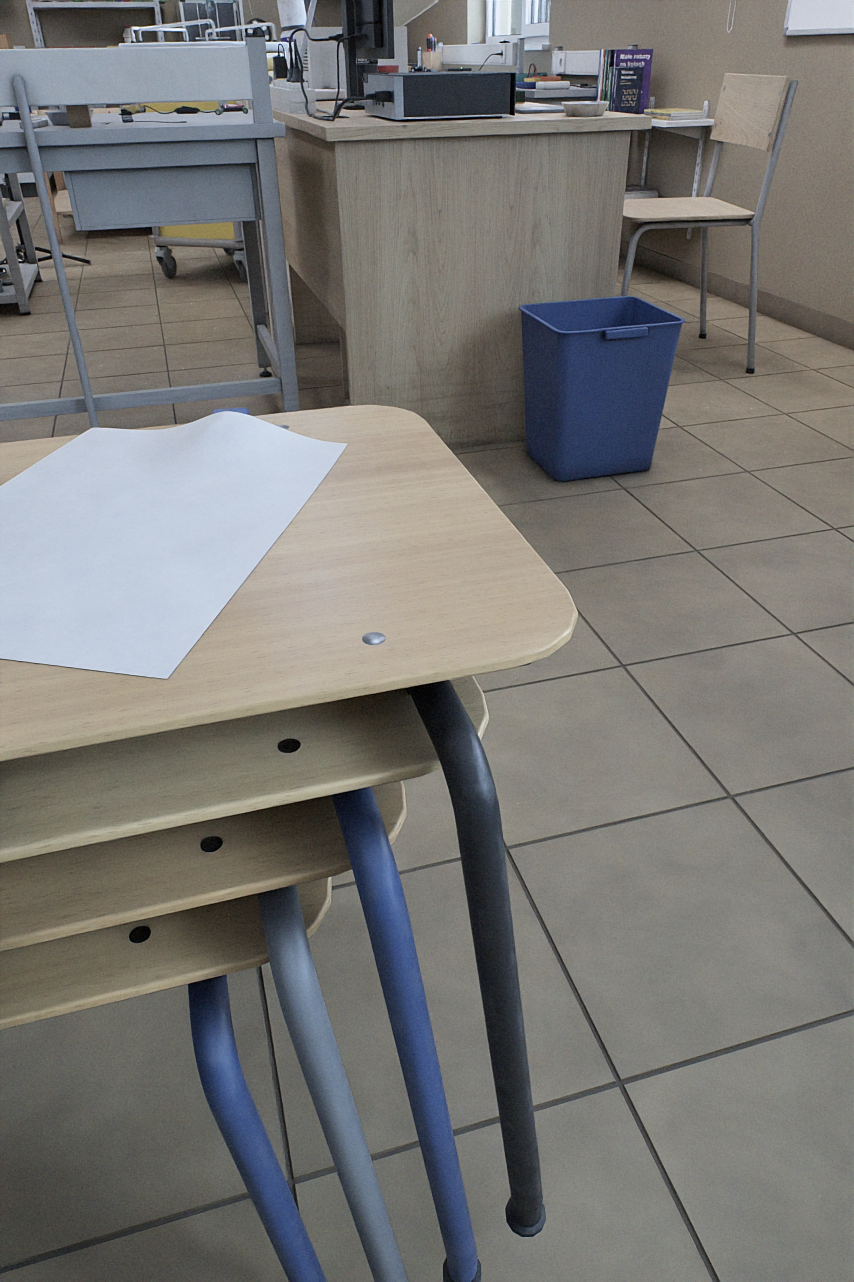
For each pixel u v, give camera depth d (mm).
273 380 2319
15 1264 773
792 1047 929
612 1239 781
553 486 2133
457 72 2095
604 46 4303
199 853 472
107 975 476
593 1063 917
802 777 1272
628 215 2628
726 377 2819
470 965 1018
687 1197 809
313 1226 793
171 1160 842
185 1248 780
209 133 1981
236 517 554
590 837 1180
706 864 1139
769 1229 786
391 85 1951
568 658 1529
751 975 1002
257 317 2786
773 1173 825
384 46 2257
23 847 403
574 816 1213
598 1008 970
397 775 442
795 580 1741
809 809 1218
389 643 435
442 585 481
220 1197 814
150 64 1888
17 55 1819
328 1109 502
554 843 1172
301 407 2635
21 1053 935
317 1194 815
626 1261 767
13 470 624
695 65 3645
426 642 435
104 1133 864
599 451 2128
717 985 991
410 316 2133
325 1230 790
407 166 1962
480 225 2069
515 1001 496
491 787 421
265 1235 788
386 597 471
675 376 2835
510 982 485
